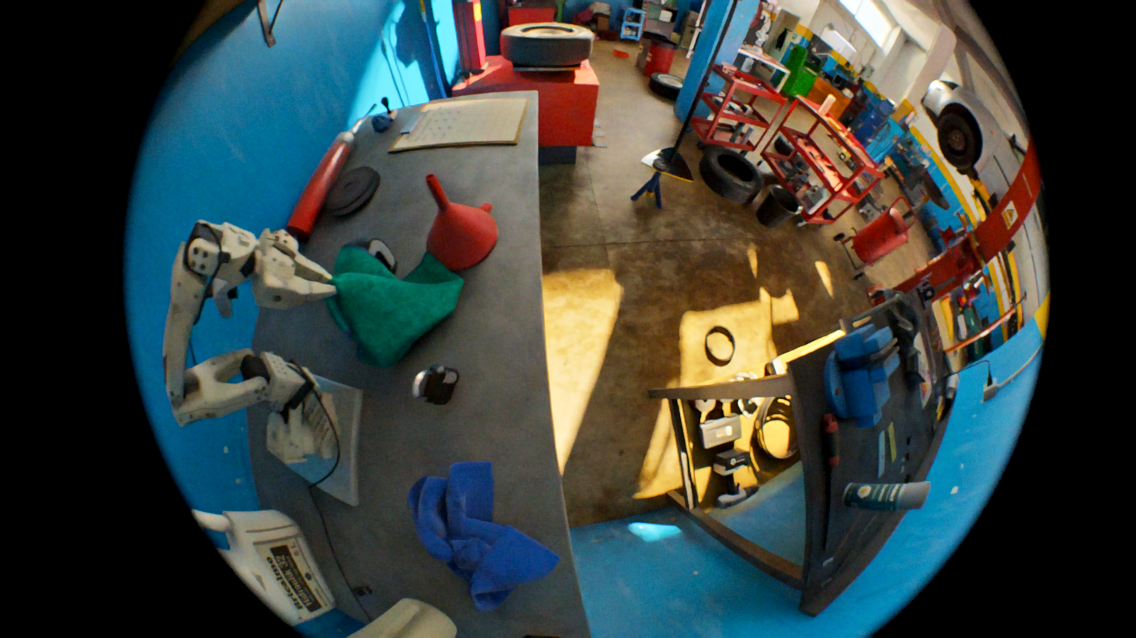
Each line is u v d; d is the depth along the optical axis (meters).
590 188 1.651
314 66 0.282
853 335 0.277
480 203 0.385
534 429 0.242
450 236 0.298
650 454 0.926
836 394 0.279
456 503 0.172
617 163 1.820
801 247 1.658
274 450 0.097
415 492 0.178
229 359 0.075
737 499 0.597
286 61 0.187
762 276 1.461
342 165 0.392
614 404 1.027
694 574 0.345
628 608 0.264
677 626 0.167
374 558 0.112
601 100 2.354
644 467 0.895
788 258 1.575
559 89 1.233
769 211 1.589
